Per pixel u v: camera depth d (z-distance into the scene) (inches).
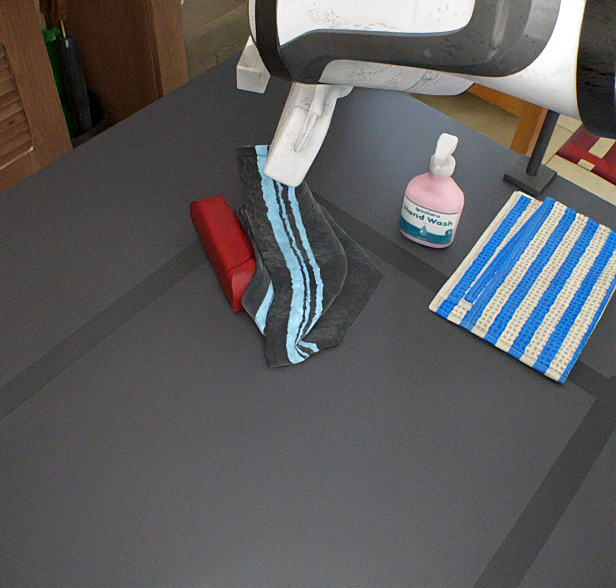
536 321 34.02
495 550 27.68
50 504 27.75
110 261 35.85
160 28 52.98
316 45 16.48
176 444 29.74
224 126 43.17
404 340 33.86
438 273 36.67
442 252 37.64
